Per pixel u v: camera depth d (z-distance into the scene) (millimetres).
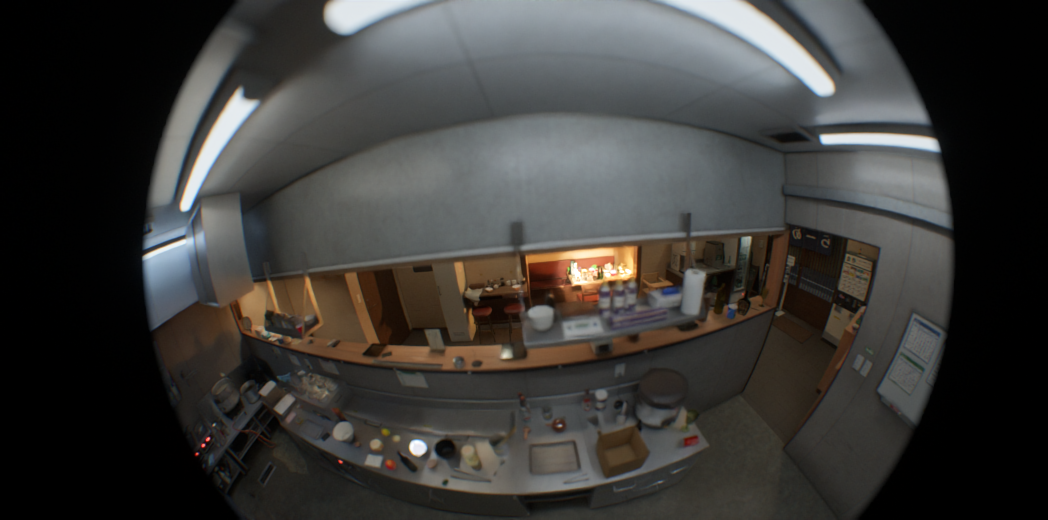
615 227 1201
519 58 509
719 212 1233
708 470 1113
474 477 885
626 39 406
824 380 1117
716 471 1066
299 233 1009
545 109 961
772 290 1502
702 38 323
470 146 1034
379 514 714
